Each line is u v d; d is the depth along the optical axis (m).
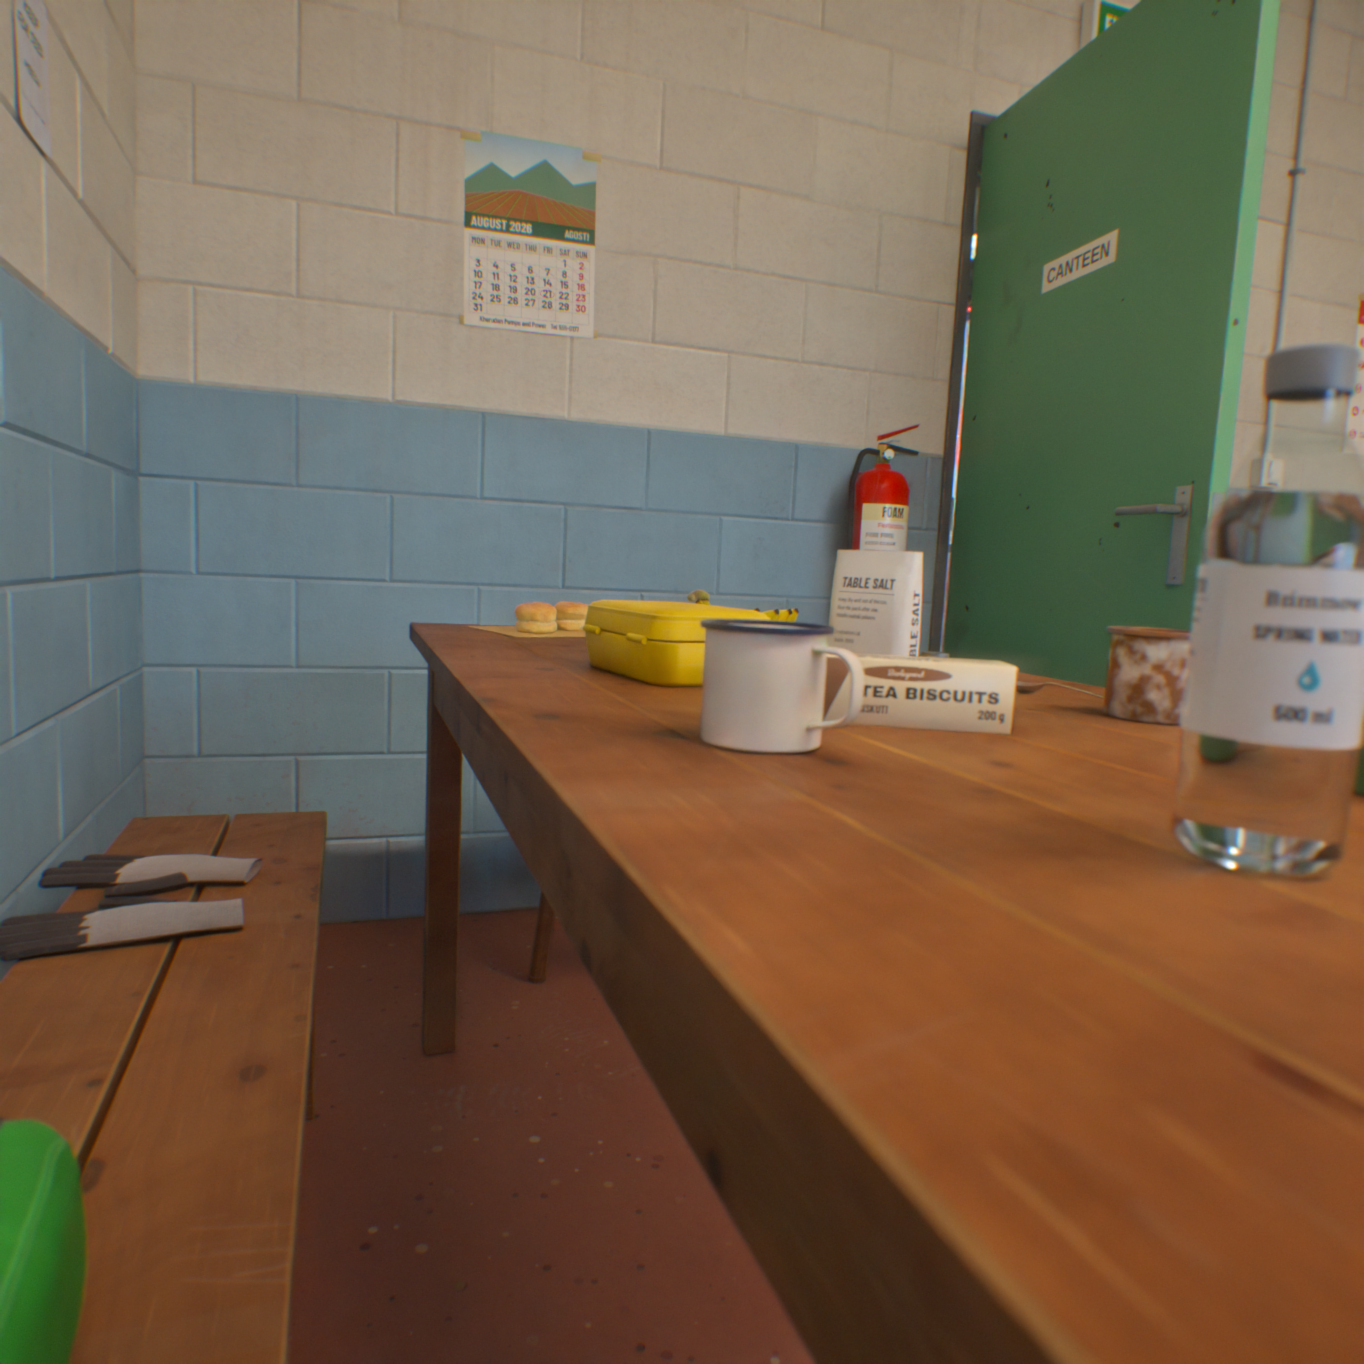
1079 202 2.108
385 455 2.128
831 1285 0.283
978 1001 0.260
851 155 2.397
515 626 1.518
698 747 0.613
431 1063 1.629
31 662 1.294
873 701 0.730
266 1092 0.726
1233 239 1.682
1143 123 1.910
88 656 1.582
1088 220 2.076
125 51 1.789
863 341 2.475
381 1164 1.351
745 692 0.599
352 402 2.091
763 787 0.508
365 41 2.005
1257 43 1.635
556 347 2.221
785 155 2.340
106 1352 0.484
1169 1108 0.210
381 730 2.203
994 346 2.437
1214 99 1.728
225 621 2.065
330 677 2.151
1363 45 2.899
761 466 2.426
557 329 2.212
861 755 0.615
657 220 2.258
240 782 2.117
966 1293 0.164
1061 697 0.988
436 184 2.089
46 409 1.350
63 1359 0.426
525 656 1.143
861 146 2.403
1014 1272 0.158
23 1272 0.399
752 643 0.594
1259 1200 0.179
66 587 1.456
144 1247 0.558
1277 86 2.811
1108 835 0.445
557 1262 1.178
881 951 0.292
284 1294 0.529
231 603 2.064
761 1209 0.331
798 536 2.486
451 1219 1.245
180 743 2.067
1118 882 0.374
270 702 2.116
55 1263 0.424
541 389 2.221
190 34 1.900
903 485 2.384
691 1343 1.063
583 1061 1.661
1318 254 2.946
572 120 2.165
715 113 2.270
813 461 2.472
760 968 0.275
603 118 2.187
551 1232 1.231
